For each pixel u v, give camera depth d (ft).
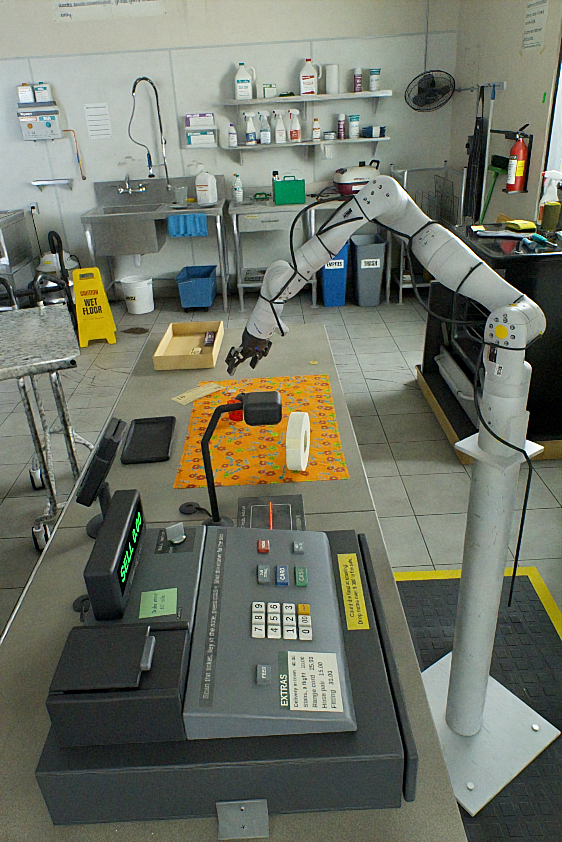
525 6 12.579
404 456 10.512
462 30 16.551
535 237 9.432
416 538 8.561
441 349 11.881
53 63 17.088
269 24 16.774
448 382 11.523
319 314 17.687
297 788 2.338
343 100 17.642
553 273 8.843
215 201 18.363
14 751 2.738
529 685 6.351
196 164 18.348
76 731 2.313
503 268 8.809
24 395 7.394
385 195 4.458
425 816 2.397
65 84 17.328
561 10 11.099
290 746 2.309
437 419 11.615
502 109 14.096
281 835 2.364
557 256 8.732
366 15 16.721
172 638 2.496
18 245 18.100
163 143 17.818
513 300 4.193
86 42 16.886
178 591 2.848
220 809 2.374
